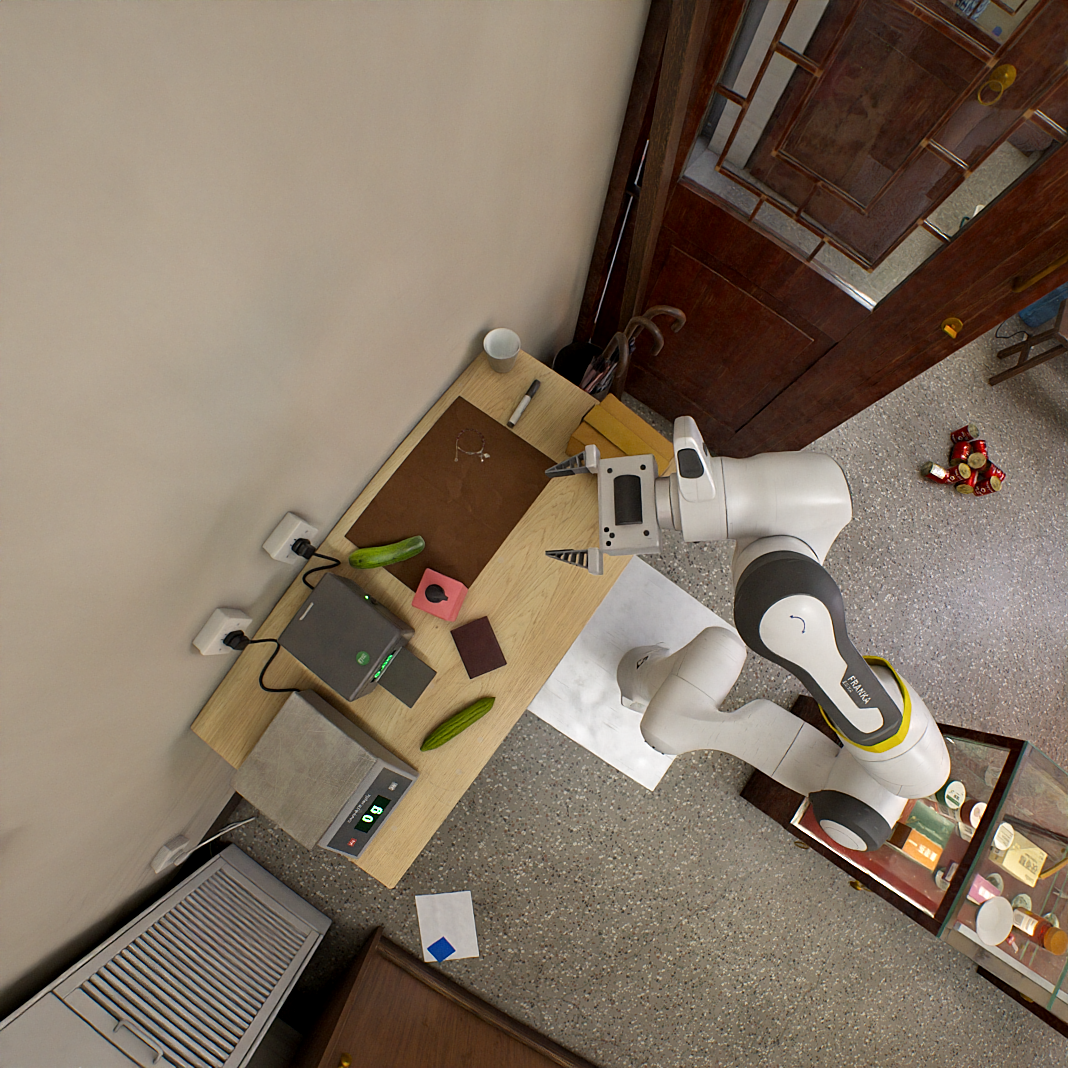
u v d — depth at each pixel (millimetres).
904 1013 1665
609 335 1719
